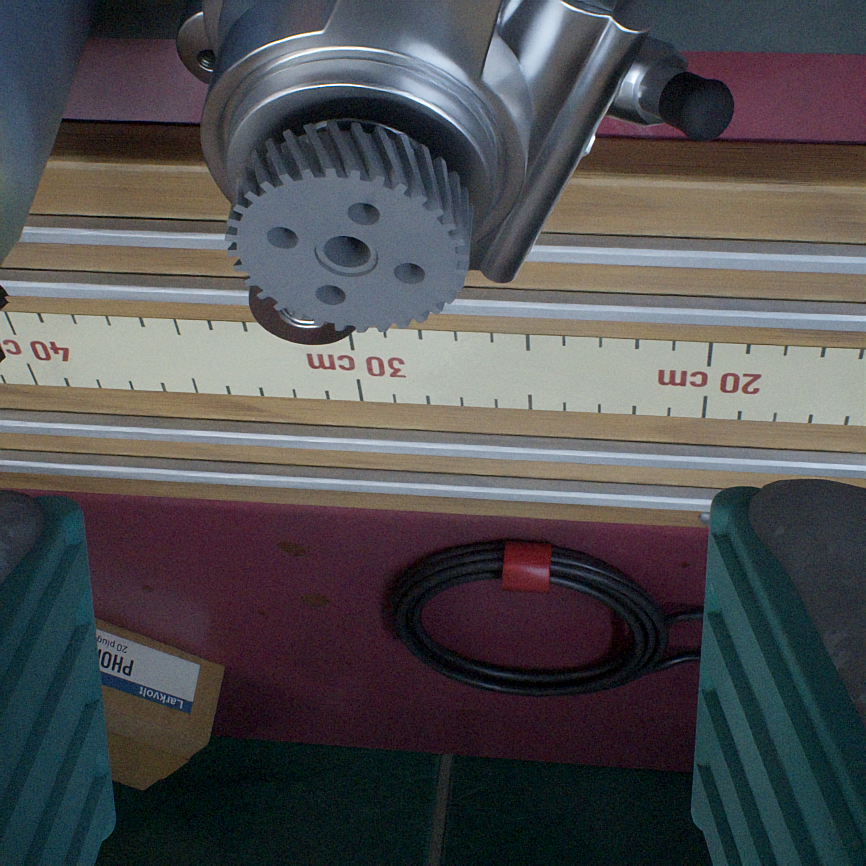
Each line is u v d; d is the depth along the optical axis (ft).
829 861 0.242
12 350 1.575
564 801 2.289
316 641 2.102
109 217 1.404
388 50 0.885
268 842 2.284
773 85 1.269
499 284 1.417
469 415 1.577
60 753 0.306
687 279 1.384
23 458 1.708
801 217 1.308
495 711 2.205
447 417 1.584
